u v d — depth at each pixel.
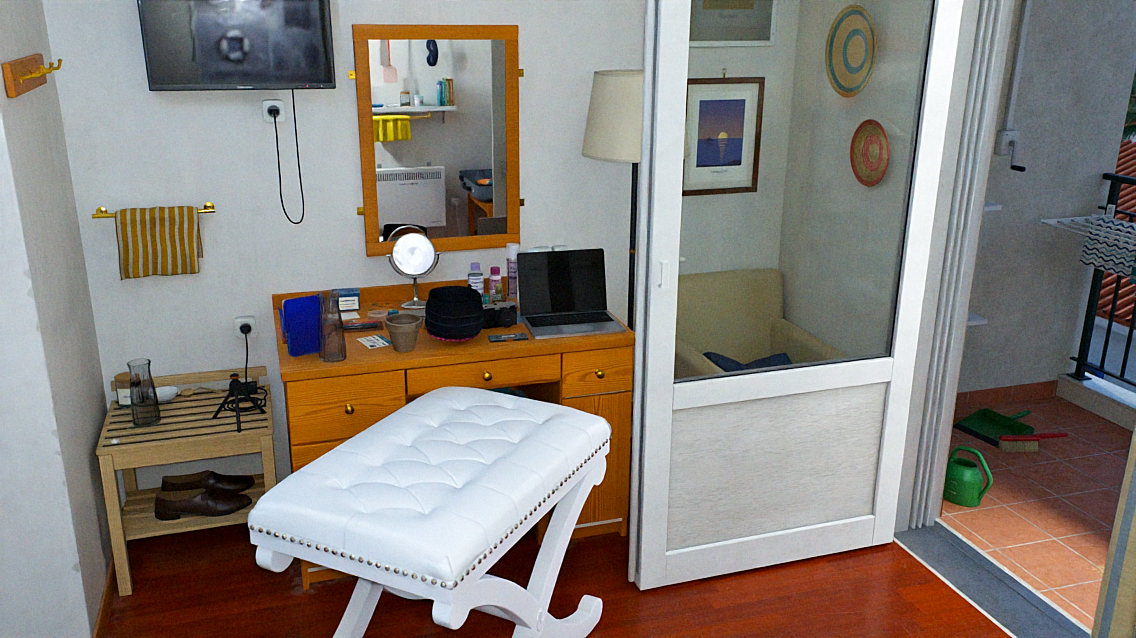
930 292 3.172
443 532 2.118
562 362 3.109
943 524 3.509
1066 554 3.333
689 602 3.037
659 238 2.719
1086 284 4.523
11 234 2.368
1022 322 4.475
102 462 2.912
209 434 3.010
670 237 2.729
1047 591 3.123
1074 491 3.760
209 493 3.175
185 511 3.150
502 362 3.042
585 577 3.163
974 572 3.210
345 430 2.949
